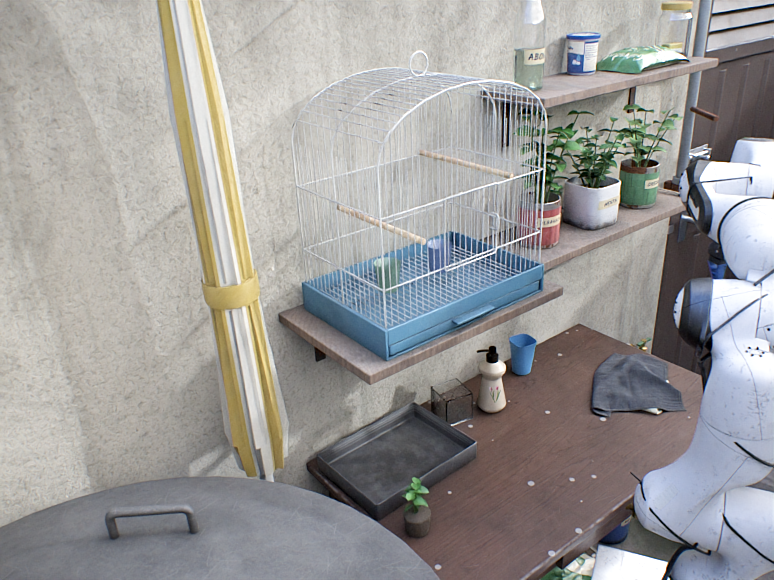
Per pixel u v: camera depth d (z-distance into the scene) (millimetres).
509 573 1285
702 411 1019
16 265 1083
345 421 1647
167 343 1289
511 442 1629
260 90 1243
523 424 1688
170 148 1175
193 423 1382
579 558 2070
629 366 1838
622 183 1872
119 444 1294
